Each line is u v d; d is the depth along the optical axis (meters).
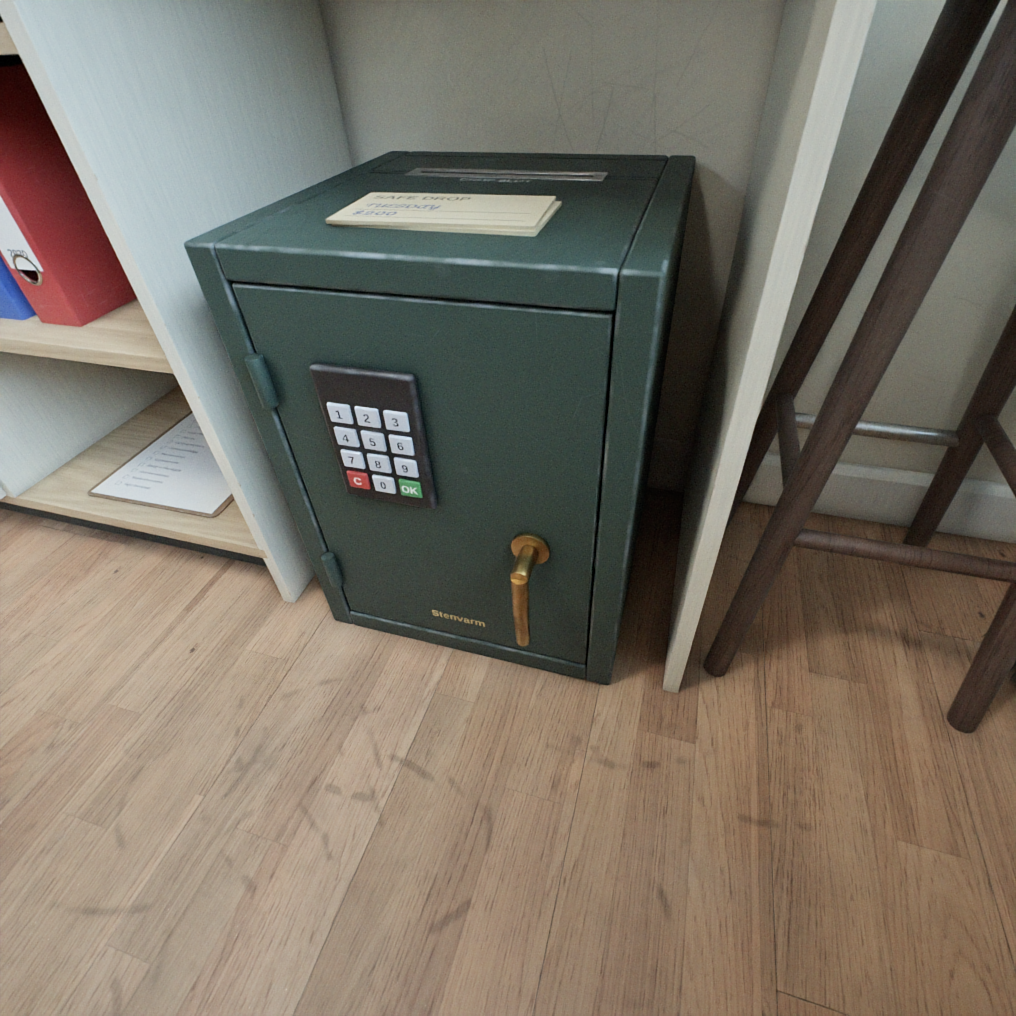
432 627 0.720
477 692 0.689
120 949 0.511
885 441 0.811
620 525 0.513
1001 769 0.599
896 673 0.687
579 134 0.676
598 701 0.674
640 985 0.478
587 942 0.502
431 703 0.681
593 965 0.490
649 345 0.396
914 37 0.544
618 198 0.504
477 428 0.490
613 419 0.443
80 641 0.769
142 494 0.826
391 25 0.660
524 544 0.560
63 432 0.891
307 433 0.556
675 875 0.537
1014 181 0.590
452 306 0.422
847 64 0.284
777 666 0.701
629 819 0.576
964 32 0.425
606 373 0.422
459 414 0.486
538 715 0.664
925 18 0.534
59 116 0.426
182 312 0.549
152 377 1.026
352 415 0.509
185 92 0.514
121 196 0.473
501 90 0.670
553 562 0.574
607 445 0.461
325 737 0.654
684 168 0.585
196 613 0.798
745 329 0.430
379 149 0.753
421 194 0.517
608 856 0.552
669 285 0.464
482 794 0.600
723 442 0.454
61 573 0.867
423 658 0.728
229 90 0.560
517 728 0.653
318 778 0.619
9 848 0.578
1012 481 0.557
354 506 0.608
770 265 0.353
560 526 0.538
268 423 0.560
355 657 0.733
